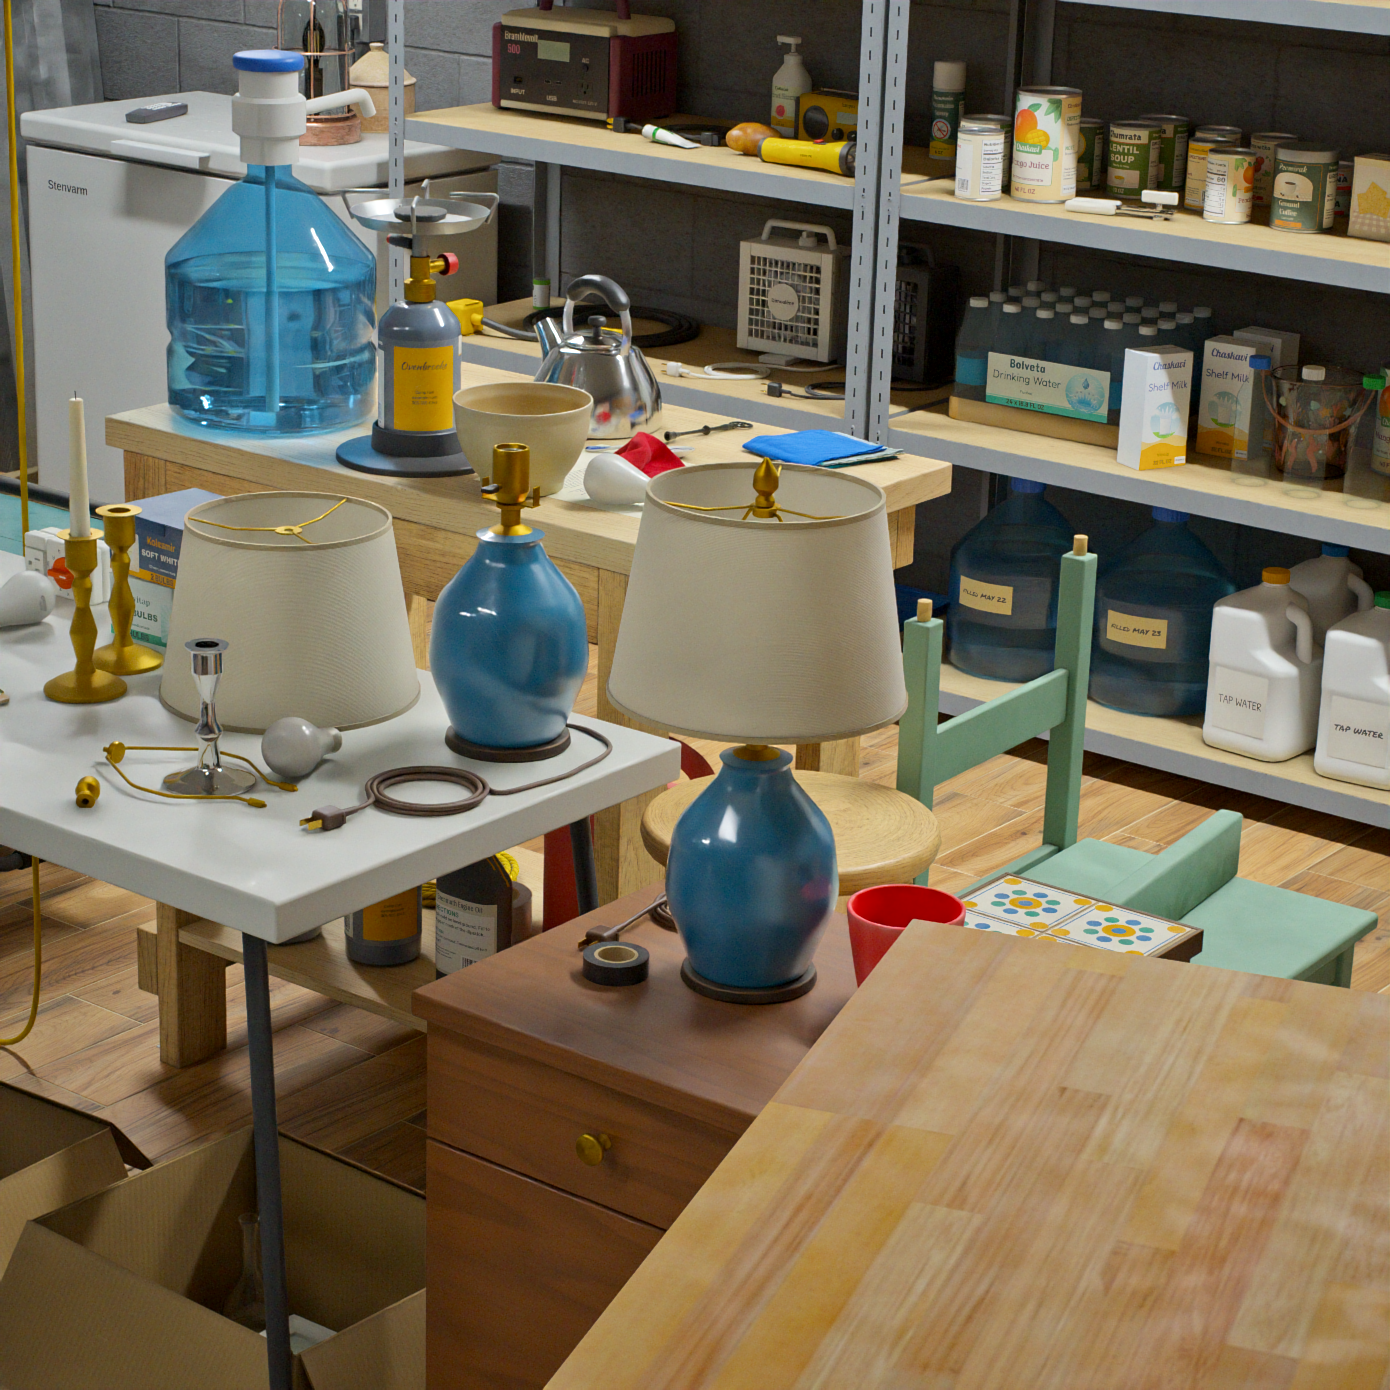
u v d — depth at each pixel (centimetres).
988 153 524.0
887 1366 171.3
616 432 393.4
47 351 654.6
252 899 281.8
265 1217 296.5
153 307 632.1
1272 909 364.6
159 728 323.2
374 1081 417.6
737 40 601.8
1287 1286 181.0
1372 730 506.7
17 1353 325.4
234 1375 310.2
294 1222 354.1
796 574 273.9
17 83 680.5
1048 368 538.1
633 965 294.9
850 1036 211.5
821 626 275.4
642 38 594.1
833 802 343.5
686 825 290.4
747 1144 195.9
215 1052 424.1
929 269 569.1
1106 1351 173.5
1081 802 525.9
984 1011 216.0
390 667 327.6
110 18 704.1
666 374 578.7
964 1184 191.7
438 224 366.4
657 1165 281.4
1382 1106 203.7
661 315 621.1
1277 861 503.0
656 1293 178.1
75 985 443.9
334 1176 347.9
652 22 596.9
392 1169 394.0
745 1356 171.8
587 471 362.1
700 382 573.4
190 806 302.3
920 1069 206.9
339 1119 406.7
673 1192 281.0
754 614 274.2
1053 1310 177.6
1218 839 366.3
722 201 612.8
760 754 289.2
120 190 630.0
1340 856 505.9
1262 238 501.5
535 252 639.9
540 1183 291.4
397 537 371.6
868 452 386.5
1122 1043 211.7
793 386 572.5
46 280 649.7
